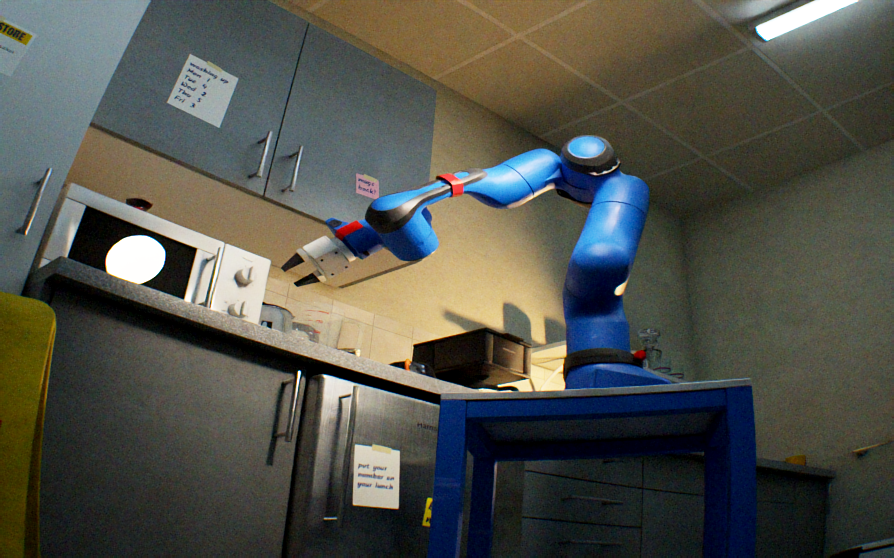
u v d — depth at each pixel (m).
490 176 1.782
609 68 3.326
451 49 3.285
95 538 1.104
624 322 1.517
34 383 0.691
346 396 1.531
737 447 1.145
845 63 3.179
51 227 1.524
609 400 1.252
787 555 2.381
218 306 1.675
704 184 4.021
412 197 1.723
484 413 1.277
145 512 1.194
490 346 2.228
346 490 1.380
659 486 2.103
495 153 3.466
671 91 3.425
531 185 1.803
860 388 3.025
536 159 1.822
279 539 1.321
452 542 1.122
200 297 1.658
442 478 1.206
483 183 1.768
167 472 1.268
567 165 1.765
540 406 1.268
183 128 2.019
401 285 2.726
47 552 1.031
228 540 1.257
